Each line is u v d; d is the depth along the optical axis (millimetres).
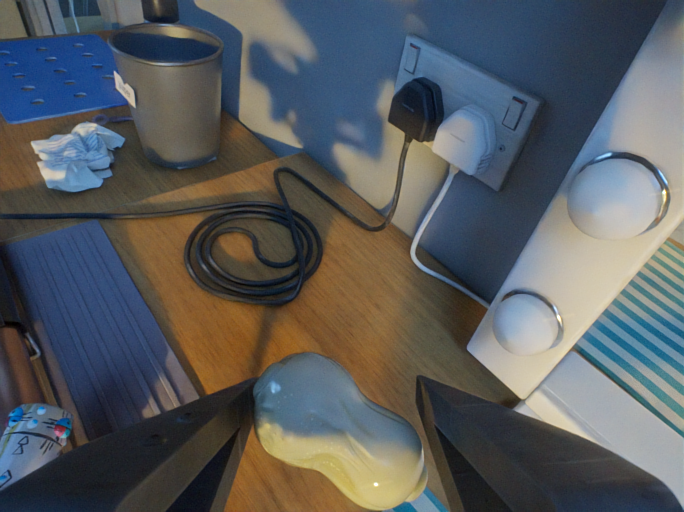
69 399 318
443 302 446
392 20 420
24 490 66
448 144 383
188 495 104
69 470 73
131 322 370
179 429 92
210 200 506
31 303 370
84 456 78
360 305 427
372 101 481
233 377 352
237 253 452
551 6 312
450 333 419
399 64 434
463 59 379
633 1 275
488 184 396
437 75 394
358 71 480
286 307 411
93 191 545
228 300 407
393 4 413
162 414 101
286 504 293
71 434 301
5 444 180
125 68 506
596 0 290
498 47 352
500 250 426
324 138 573
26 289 379
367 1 435
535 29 326
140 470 74
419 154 459
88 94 704
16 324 341
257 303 404
